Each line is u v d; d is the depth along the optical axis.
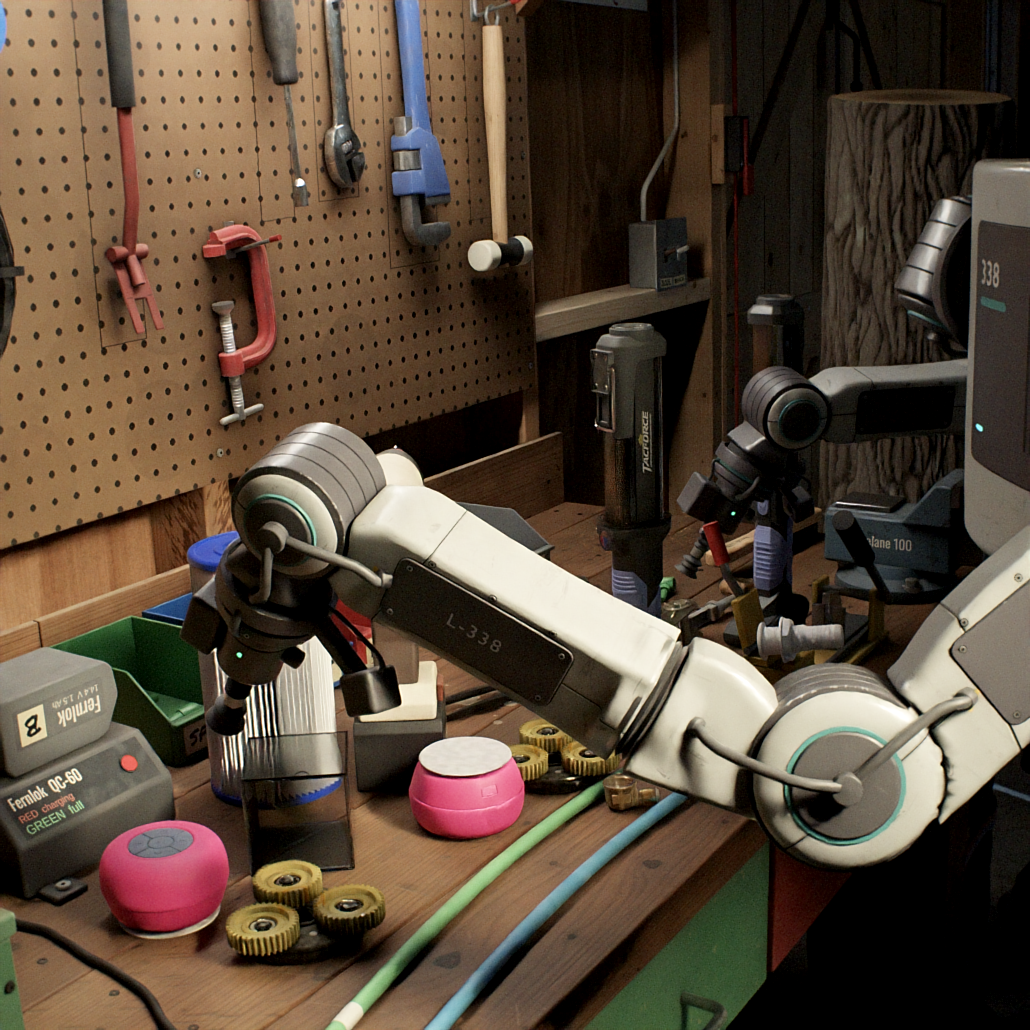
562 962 0.897
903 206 1.753
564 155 2.142
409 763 1.138
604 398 1.200
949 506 1.509
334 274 1.585
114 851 0.947
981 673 0.689
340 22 1.529
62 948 0.928
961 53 3.684
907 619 1.502
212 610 0.808
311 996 0.869
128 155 1.275
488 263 1.763
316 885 0.955
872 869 1.901
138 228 1.338
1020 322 0.895
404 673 1.138
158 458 1.393
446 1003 0.857
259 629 0.774
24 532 1.265
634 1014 0.972
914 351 1.790
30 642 1.277
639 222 2.271
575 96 2.151
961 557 1.539
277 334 1.518
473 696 1.326
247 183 1.454
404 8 1.606
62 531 1.421
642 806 1.107
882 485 1.854
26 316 1.241
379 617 0.751
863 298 1.818
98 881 1.016
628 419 1.193
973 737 0.692
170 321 1.387
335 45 1.525
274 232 1.496
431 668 1.172
